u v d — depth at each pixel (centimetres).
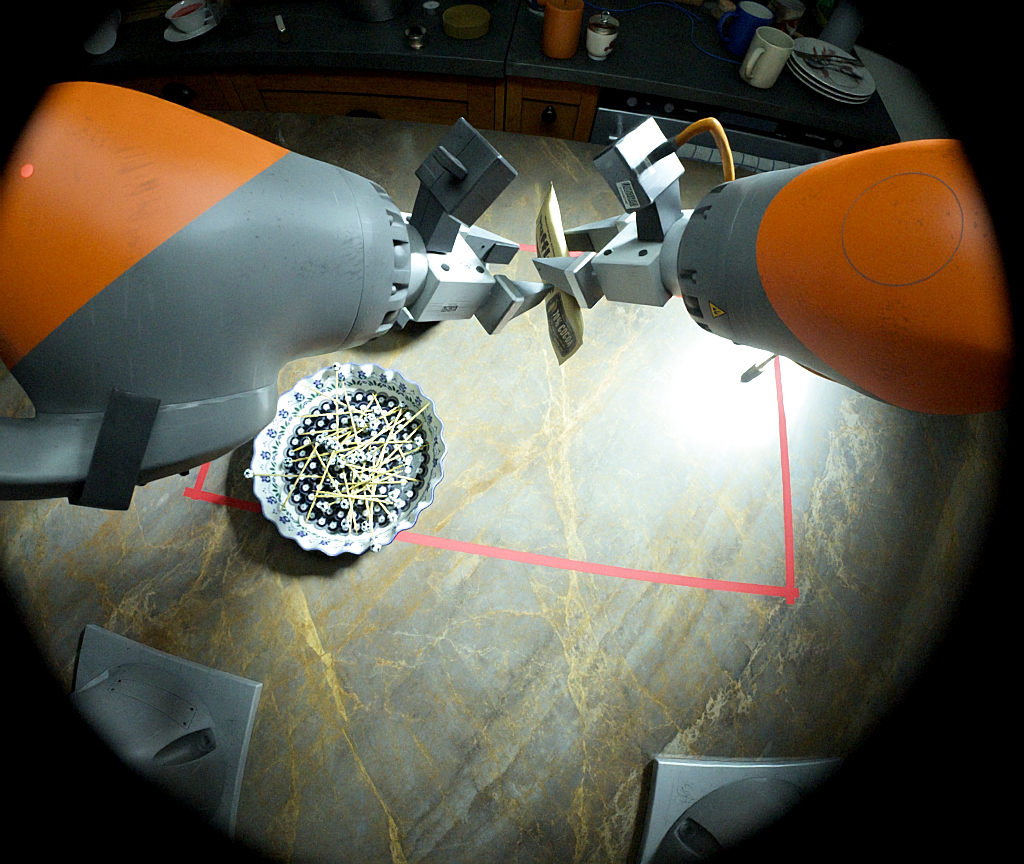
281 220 17.9
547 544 61.0
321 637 56.1
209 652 54.8
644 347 72.8
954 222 14.0
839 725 51.0
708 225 24.4
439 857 46.1
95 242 12.8
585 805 48.7
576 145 90.7
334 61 90.7
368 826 47.4
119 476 14.7
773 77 82.5
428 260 27.7
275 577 58.9
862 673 53.6
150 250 13.9
